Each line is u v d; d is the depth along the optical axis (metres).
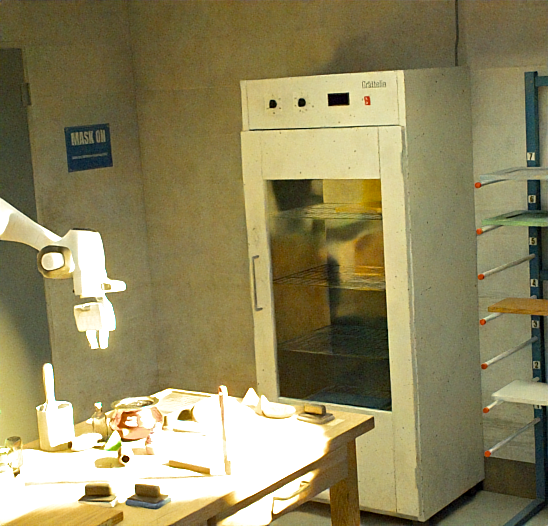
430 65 4.879
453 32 4.795
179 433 3.197
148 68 5.765
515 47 4.653
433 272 4.589
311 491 3.057
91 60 5.586
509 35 4.659
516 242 4.790
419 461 4.568
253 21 5.357
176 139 5.739
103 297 3.063
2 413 5.227
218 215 5.668
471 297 4.874
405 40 4.927
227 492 2.718
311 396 5.224
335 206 5.226
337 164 4.527
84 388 5.639
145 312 5.974
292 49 5.260
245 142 4.765
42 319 5.397
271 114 4.703
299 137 4.608
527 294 4.801
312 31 5.183
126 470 2.919
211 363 5.854
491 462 5.030
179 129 5.717
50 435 3.109
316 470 3.072
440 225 4.620
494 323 4.909
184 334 5.926
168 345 6.002
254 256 4.800
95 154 5.625
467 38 4.764
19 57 5.221
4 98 5.160
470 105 4.787
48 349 5.436
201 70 5.578
